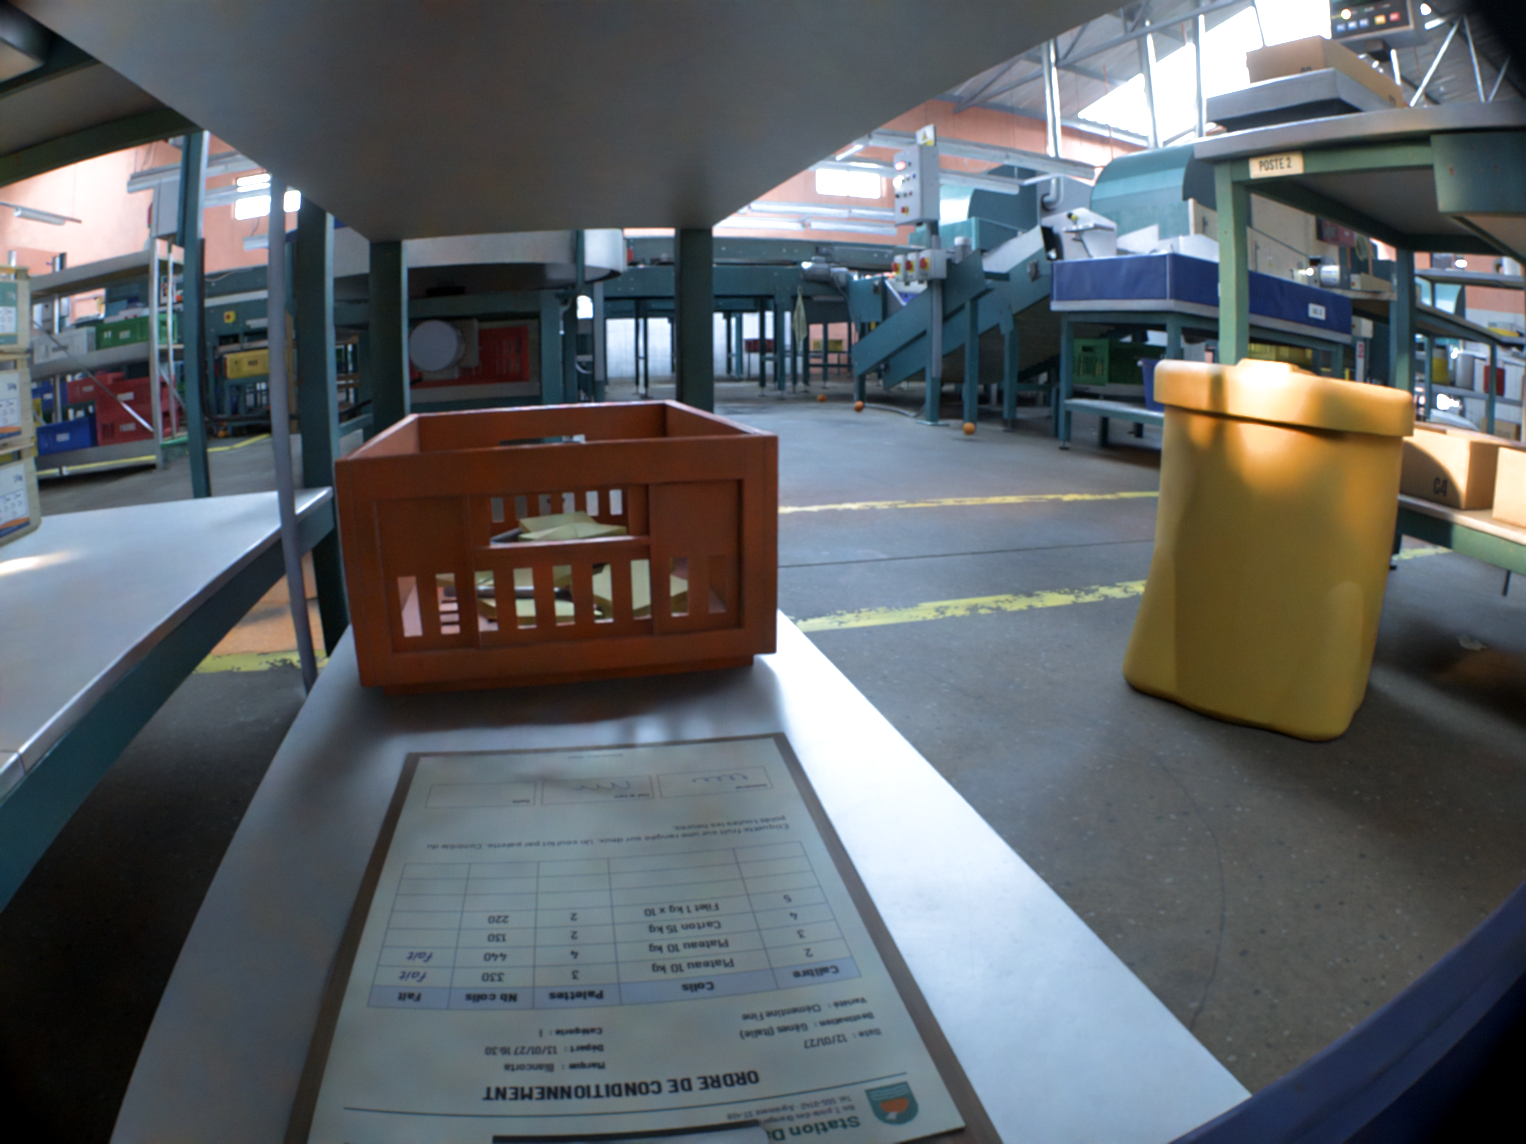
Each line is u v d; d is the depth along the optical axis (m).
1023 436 3.828
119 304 5.337
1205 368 0.780
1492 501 0.822
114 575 0.528
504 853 0.370
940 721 0.884
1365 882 0.504
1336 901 0.492
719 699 0.562
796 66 0.348
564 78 0.355
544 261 1.882
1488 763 0.629
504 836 0.385
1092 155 12.522
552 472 0.538
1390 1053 0.050
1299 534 0.733
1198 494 0.826
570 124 0.442
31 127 0.625
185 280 1.624
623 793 0.430
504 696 0.563
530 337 3.796
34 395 4.363
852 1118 0.219
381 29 0.258
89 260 9.100
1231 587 0.797
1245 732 0.800
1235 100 1.045
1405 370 1.336
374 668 0.537
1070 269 3.060
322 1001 0.262
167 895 0.519
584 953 0.303
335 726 0.503
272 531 0.676
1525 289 0.996
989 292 3.747
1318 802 0.637
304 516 0.786
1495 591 1.254
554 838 0.386
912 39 0.302
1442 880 0.473
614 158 0.541
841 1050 0.251
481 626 0.657
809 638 1.150
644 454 0.551
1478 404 6.476
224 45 0.232
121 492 2.713
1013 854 0.371
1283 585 0.753
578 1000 0.276
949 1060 0.243
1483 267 5.990
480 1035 0.252
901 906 0.338
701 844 0.384
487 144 0.471
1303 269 7.229
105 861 0.541
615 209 0.761
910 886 0.352
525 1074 0.236
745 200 0.729
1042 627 1.174
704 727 0.520
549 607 0.567
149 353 3.184
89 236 8.997
